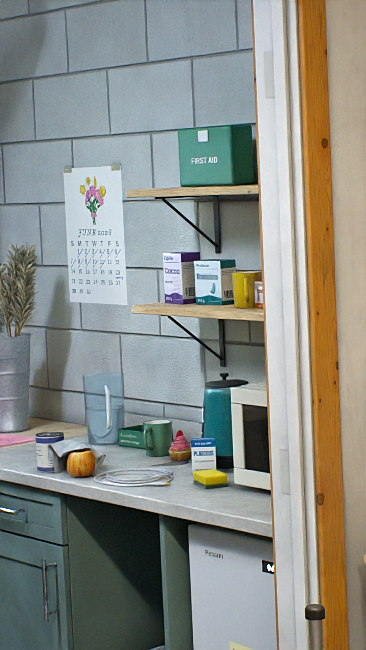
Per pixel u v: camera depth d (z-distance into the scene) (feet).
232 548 12.613
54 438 14.334
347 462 10.942
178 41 15.289
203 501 12.802
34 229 17.430
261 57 10.741
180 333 15.678
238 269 14.936
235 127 14.177
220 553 12.732
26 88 17.296
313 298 10.610
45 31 16.930
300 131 10.531
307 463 10.768
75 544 14.240
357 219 10.898
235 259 14.955
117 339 16.470
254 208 14.689
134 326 16.231
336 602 10.867
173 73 15.390
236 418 13.116
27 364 16.798
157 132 15.659
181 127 15.374
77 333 16.999
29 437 16.238
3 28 17.524
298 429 10.755
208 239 15.026
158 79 15.571
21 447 15.787
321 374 10.684
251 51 14.522
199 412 15.569
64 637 14.271
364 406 11.020
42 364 17.556
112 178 16.263
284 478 10.952
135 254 16.107
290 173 10.604
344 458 10.923
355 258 10.903
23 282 16.468
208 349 15.086
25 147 17.415
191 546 13.006
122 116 16.059
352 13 10.782
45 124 17.088
